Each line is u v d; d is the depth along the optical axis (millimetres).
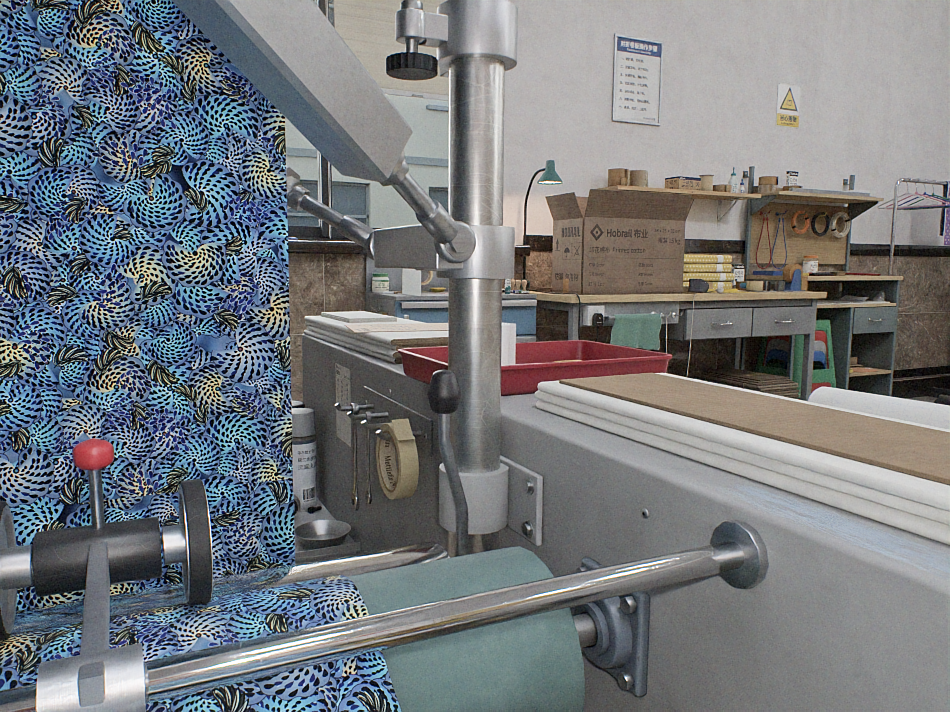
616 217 3371
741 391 729
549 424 730
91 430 604
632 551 592
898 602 388
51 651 419
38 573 425
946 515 421
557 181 3472
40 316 579
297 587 502
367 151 480
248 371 651
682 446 608
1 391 573
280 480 675
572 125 3880
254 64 421
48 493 595
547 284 3901
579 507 659
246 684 423
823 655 432
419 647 474
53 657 415
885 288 4584
